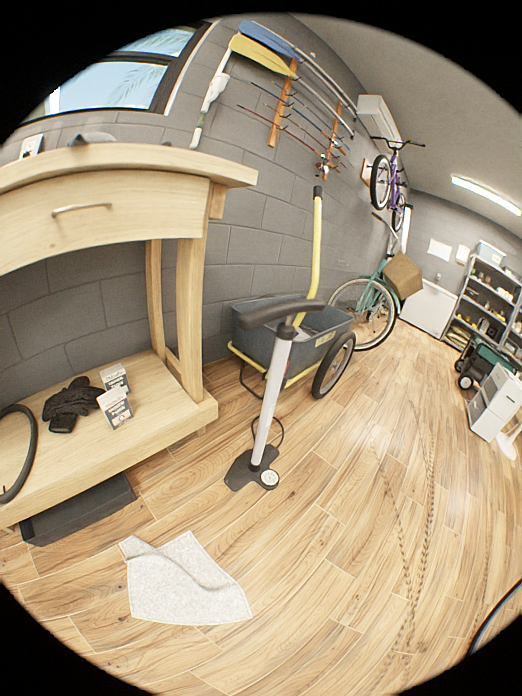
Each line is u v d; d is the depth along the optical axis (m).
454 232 2.311
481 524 0.467
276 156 0.738
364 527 0.562
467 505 0.584
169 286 0.790
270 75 0.315
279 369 0.446
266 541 0.502
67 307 0.475
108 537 0.353
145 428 0.527
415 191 2.444
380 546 0.492
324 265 1.648
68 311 0.485
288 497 0.648
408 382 1.476
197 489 0.606
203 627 0.217
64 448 0.364
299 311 0.385
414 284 1.309
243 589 0.354
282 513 0.593
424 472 0.778
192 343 0.546
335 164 1.033
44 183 0.080
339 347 0.892
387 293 1.463
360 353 1.721
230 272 1.002
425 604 0.240
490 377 1.062
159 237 0.303
